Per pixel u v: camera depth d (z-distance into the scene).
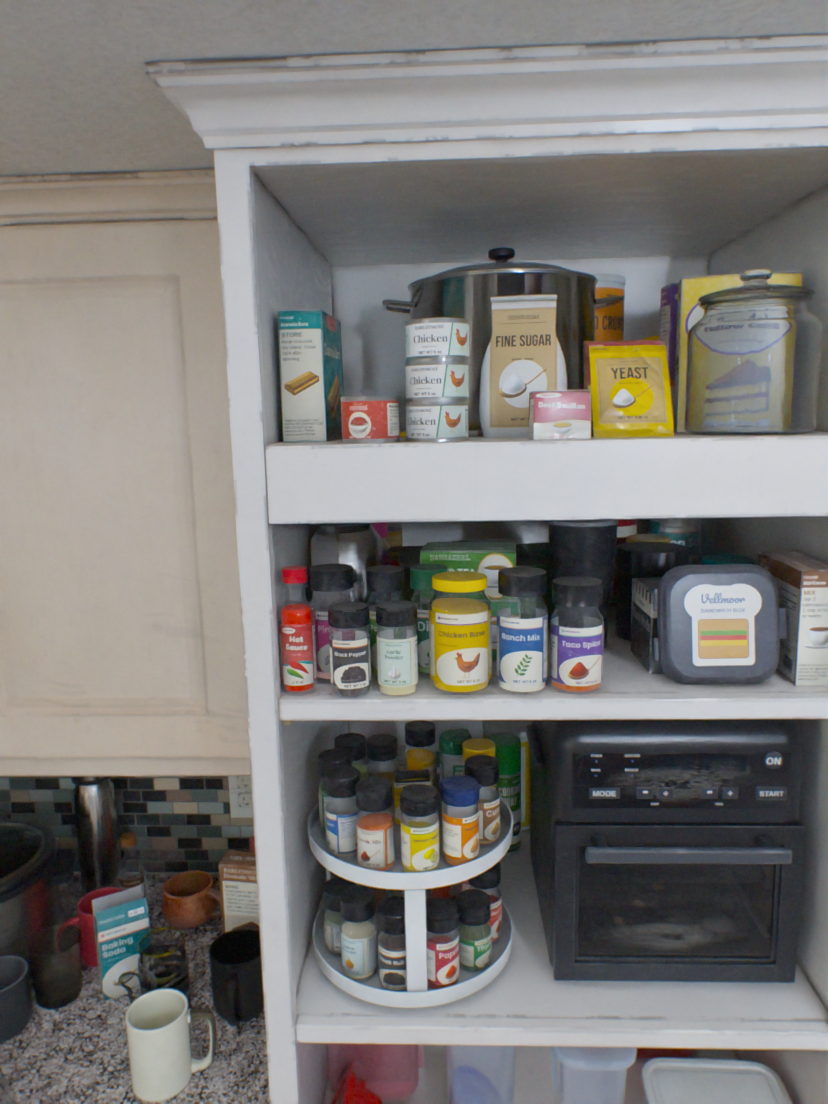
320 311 0.917
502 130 0.774
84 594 1.193
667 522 1.262
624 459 0.829
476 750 1.057
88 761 1.259
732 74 0.739
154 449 1.151
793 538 1.052
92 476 1.162
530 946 1.093
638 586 1.002
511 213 1.052
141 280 1.116
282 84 0.749
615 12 0.668
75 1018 1.239
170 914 1.427
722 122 0.765
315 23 0.676
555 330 1.042
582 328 1.073
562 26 0.690
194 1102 1.082
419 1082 1.241
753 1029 0.939
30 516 1.176
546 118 0.765
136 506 1.167
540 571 0.887
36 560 1.187
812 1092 1.017
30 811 1.619
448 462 0.838
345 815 0.987
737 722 0.956
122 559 1.181
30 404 1.148
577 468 0.833
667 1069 1.102
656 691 0.895
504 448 0.833
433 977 0.984
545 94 0.754
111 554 1.180
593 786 0.959
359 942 0.996
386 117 0.769
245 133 0.782
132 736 1.227
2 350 1.136
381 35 0.700
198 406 1.137
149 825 1.615
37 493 1.169
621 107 0.759
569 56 0.725
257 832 0.918
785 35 0.716
